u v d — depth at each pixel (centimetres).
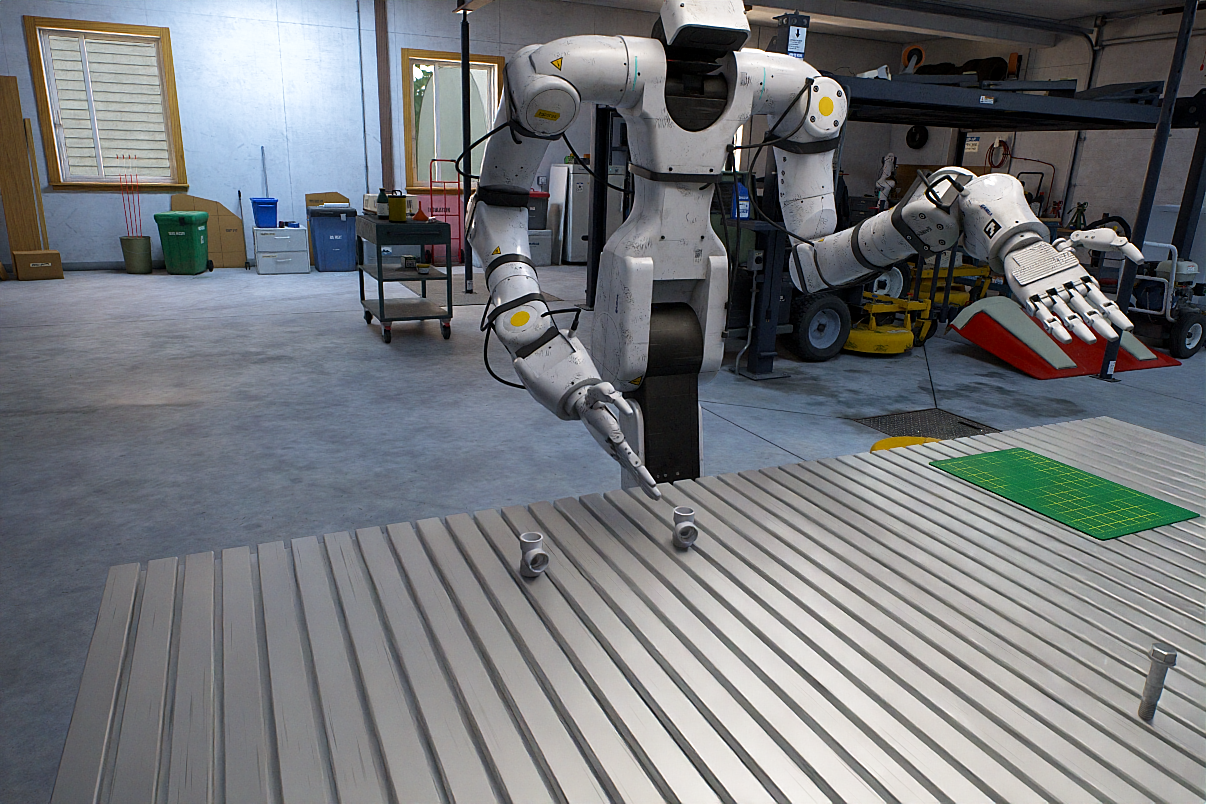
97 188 799.9
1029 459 133.4
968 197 105.1
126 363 471.1
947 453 135.8
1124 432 150.2
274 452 339.3
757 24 1059.1
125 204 815.5
